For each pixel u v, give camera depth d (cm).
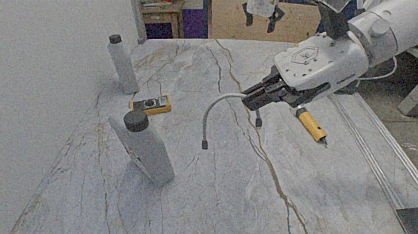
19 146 41.8
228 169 53.6
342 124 66.8
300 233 40.3
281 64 26.8
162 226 41.7
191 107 72.6
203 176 51.9
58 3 51.1
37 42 45.7
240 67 95.1
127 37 101.6
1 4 35.0
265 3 58.4
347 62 20.5
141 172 52.2
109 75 86.2
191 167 53.9
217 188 49.3
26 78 43.4
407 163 51.6
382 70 217.0
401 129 165.4
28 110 44.5
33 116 46.1
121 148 58.1
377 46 19.8
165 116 68.9
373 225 40.5
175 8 162.6
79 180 49.3
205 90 80.5
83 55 66.1
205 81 85.4
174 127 65.1
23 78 42.5
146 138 34.7
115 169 52.5
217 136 62.5
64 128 58.2
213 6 164.7
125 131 34.6
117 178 50.5
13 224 38.7
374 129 64.9
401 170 51.7
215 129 64.7
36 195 45.1
